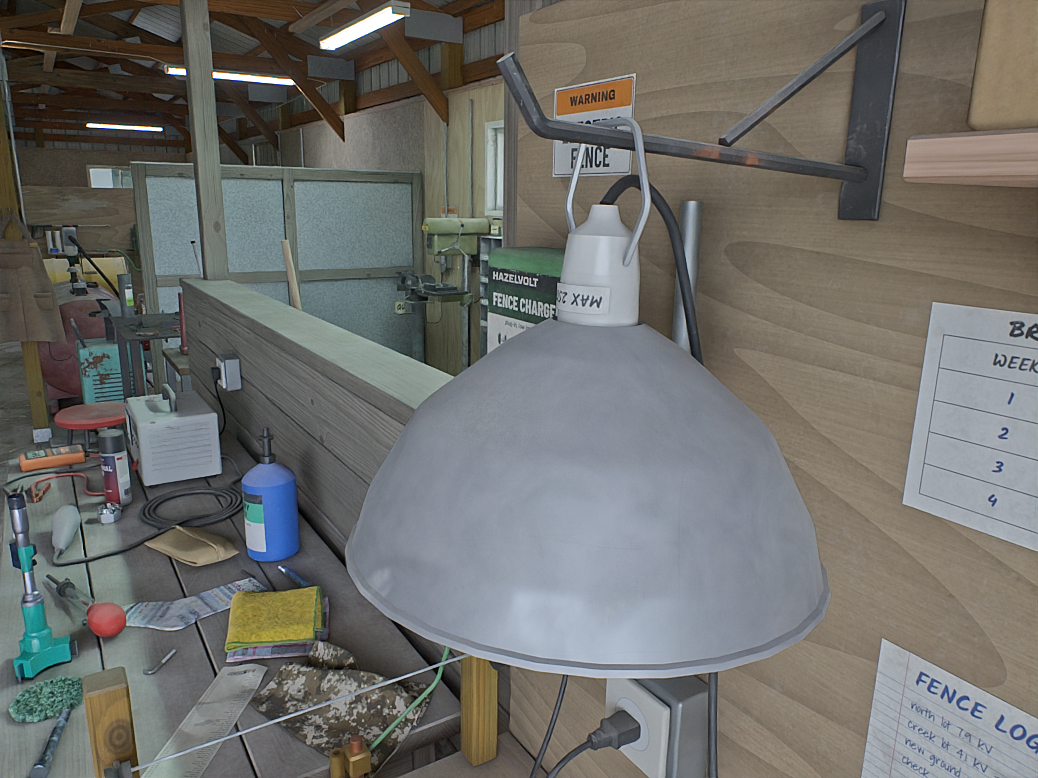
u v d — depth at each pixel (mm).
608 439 341
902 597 531
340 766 947
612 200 404
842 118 526
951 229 473
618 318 396
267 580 1556
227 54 7351
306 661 1274
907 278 500
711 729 561
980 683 491
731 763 695
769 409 610
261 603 1405
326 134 8551
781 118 568
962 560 491
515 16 1018
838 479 563
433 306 6735
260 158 12108
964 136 300
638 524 326
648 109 686
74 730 1111
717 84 616
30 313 4807
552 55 798
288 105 10049
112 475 1885
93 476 2111
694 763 710
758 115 447
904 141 491
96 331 5636
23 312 4790
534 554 325
